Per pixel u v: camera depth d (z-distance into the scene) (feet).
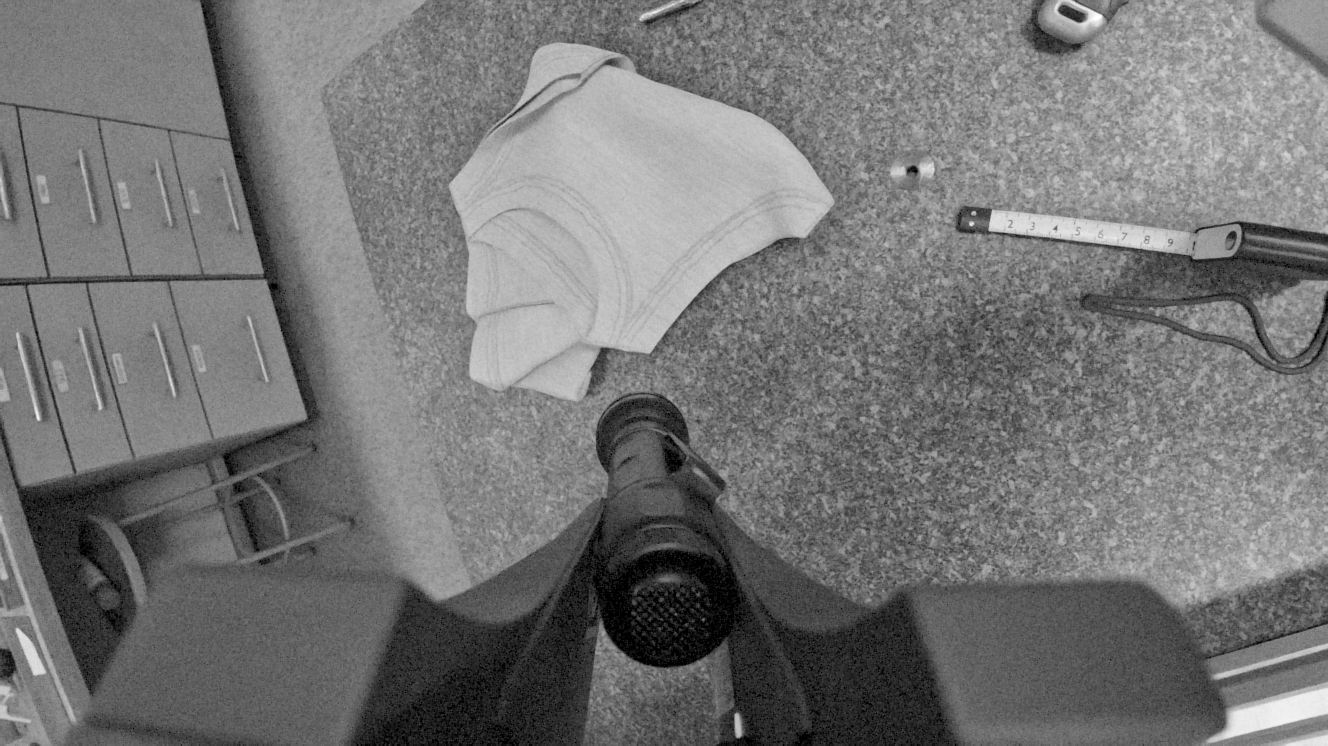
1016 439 0.889
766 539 1.099
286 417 5.343
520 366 1.185
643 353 1.142
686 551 0.298
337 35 5.051
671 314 1.080
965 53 0.824
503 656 0.194
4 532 3.187
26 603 3.224
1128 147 0.755
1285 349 0.706
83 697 3.321
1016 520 0.907
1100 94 0.758
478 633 0.167
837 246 0.957
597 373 1.193
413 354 1.402
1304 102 0.644
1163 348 0.779
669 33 1.011
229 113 5.772
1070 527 0.873
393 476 5.654
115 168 4.382
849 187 0.933
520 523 1.348
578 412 1.228
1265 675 0.729
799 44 0.924
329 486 6.130
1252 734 0.703
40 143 3.875
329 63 5.146
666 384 1.132
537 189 1.112
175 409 4.458
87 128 4.217
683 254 1.039
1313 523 0.717
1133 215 0.768
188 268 4.809
